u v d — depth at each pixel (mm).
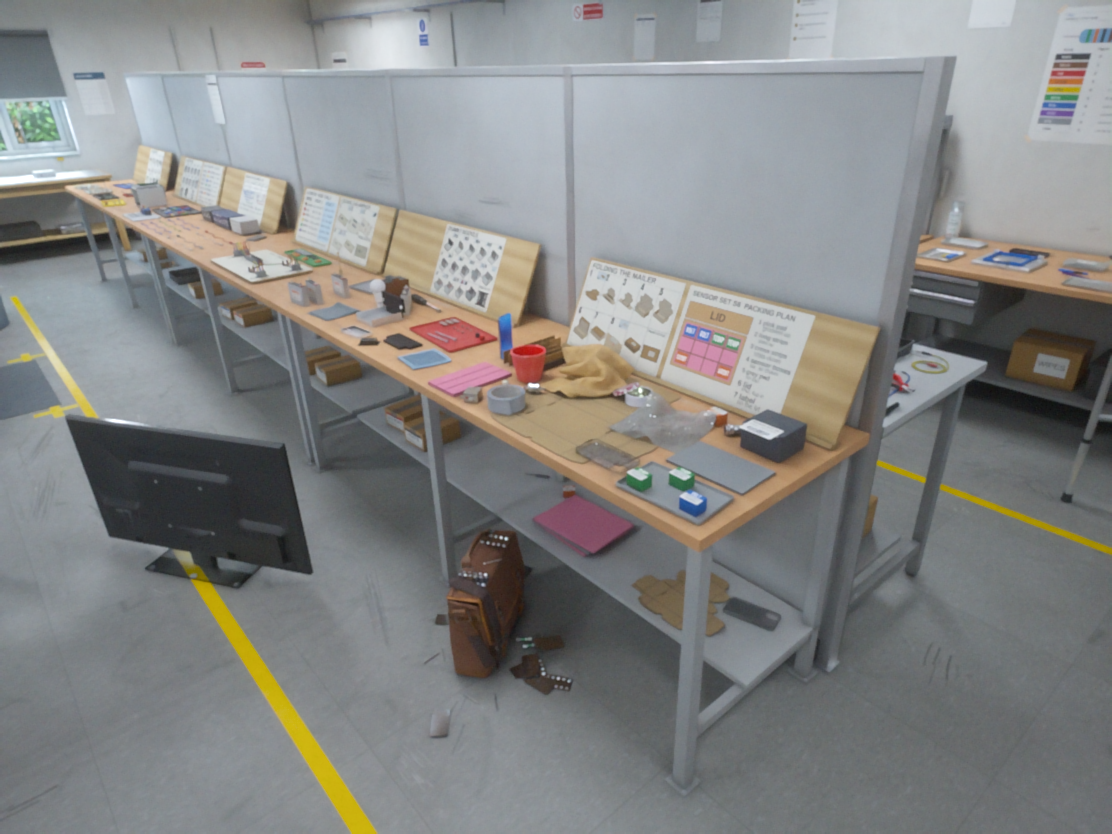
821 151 1782
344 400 3748
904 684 2240
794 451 1805
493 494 2895
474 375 2296
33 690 2312
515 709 2190
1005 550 2824
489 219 2927
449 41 7156
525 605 2607
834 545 2123
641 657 2366
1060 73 3569
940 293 3627
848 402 1813
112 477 2794
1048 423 3763
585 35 5801
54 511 3251
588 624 2511
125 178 8400
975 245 3918
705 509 1588
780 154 1867
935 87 1544
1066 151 3647
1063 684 2227
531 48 6313
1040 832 1812
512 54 6521
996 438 3633
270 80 4121
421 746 2081
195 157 5625
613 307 2394
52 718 2209
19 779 2023
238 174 4875
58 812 1929
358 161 3622
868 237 1759
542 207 2652
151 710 2225
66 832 1878
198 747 2099
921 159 1609
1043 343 3639
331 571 2812
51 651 2465
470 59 6995
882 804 1887
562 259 2657
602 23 5632
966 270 3494
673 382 2197
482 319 2833
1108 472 3319
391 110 3229
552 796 1929
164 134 6071
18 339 5372
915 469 3384
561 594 2655
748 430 1775
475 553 2384
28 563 2911
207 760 2059
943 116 1594
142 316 5804
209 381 4560
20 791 1989
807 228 1874
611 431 1946
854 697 2199
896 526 2983
